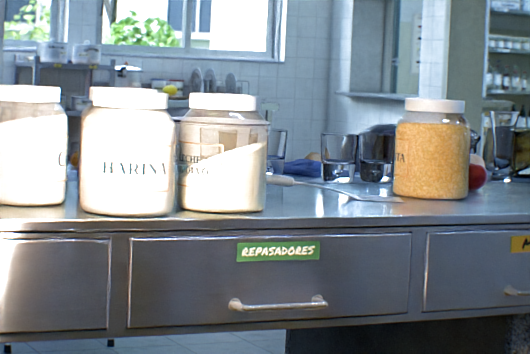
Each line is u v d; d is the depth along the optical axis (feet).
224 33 36.687
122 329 6.454
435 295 7.255
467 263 7.339
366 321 7.080
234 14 36.120
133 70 28.018
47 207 6.740
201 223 6.601
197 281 6.604
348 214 7.068
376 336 9.053
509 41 39.774
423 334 8.522
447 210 7.483
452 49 26.729
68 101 28.421
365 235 7.028
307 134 31.079
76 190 7.662
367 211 7.257
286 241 6.816
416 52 39.678
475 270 7.367
